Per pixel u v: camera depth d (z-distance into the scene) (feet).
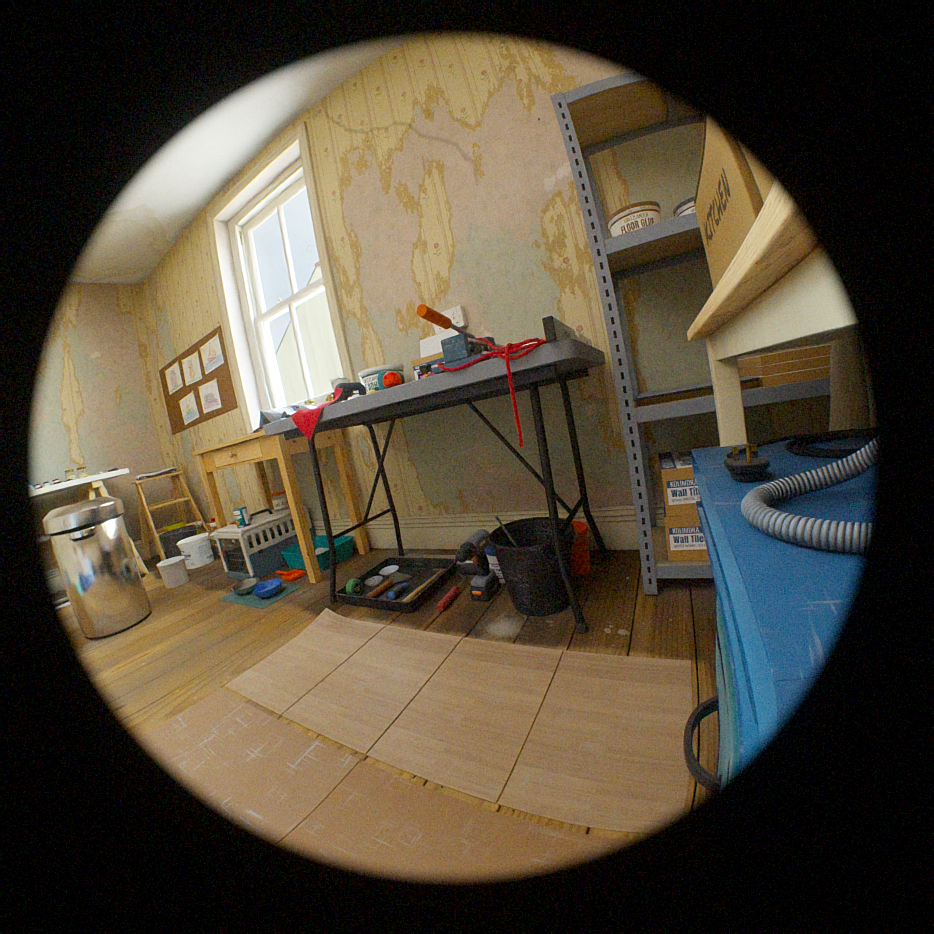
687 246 3.529
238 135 5.970
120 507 5.369
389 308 5.839
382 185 5.460
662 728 2.055
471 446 5.599
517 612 3.843
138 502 9.340
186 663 3.881
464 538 5.904
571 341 2.739
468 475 5.725
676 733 1.986
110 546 5.019
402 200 5.348
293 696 3.088
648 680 2.488
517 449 5.245
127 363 9.891
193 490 10.487
